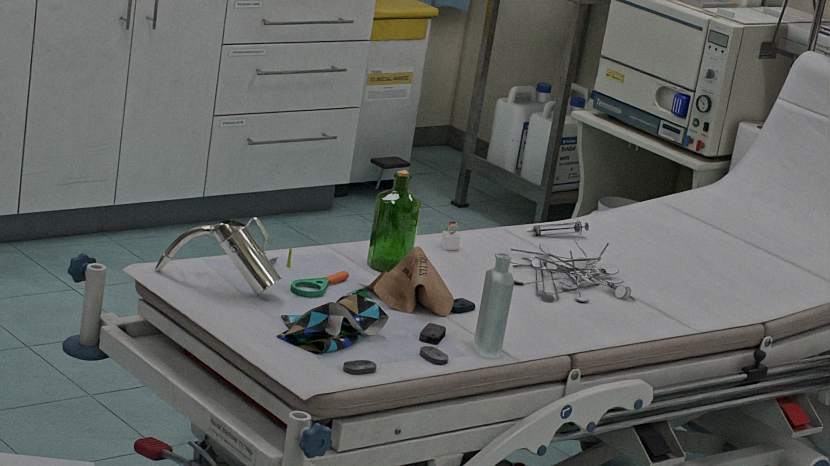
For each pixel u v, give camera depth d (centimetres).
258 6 534.8
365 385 309.5
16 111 495.7
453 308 347.7
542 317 352.9
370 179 604.3
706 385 358.6
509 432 326.3
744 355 367.6
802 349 378.9
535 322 349.9
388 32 587.3
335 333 322.8
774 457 396.3
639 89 537.9
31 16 488.9
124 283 499.7
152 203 542.8
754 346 373.6
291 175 564.6
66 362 445.3
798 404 383.8
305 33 549.4
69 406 422.7
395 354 324.2
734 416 409.1
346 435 308.2
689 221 417.5
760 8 538.3
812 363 377.7
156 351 344.6
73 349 346.6
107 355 348.2
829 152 429.5
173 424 422.3
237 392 332.7
